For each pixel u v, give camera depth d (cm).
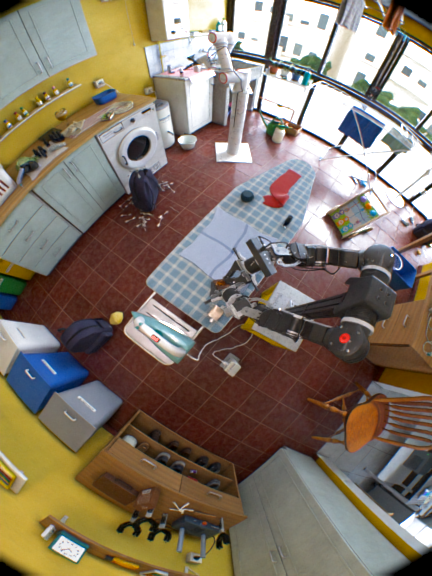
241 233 86.5
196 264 83.4
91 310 167.1
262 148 208.1
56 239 149.2
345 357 44.5
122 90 126.4
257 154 205.3
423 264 177.4
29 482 44.6
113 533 41.3
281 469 108.2
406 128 114.4
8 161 98.1
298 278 172.9
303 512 57.4
